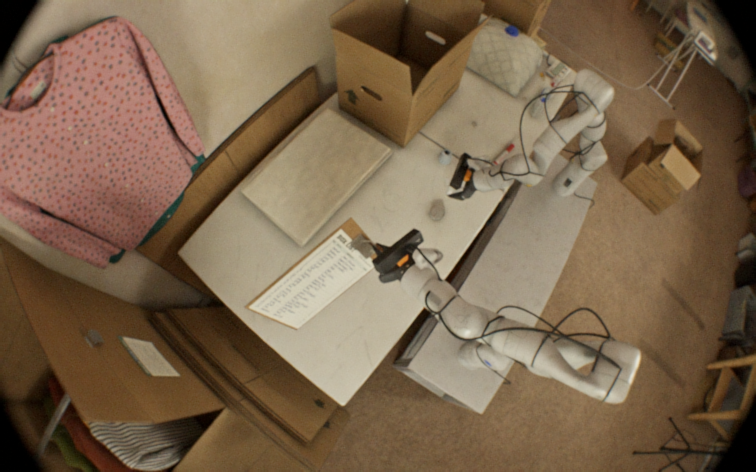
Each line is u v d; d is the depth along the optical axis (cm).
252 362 139.7
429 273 79.4
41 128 44.8
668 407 170.6
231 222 123.0
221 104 107.0
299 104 138.7
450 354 121.4
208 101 100.9
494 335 66.8
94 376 54.3
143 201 86.2
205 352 120.9
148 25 63.6
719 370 177.6
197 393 99.3
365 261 95.3
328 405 151.8
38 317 47.3
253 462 142.3
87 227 69.7
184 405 83.8
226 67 97.5
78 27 46.6
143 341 96.7
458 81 139.5
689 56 307.6
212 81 96.6
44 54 40.3
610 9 311.3
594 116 83.7
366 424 169.3
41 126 44.4
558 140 88.9
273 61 113.8
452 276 196.5
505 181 101.9
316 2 108.1
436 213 124.9
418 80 146.4
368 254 93.3
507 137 140.1
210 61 90.2
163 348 108.2
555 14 288.2
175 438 111.7
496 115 143.6
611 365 51.7
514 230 137.6
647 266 204.0
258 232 122.3
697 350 183.9
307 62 130.0
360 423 169.4
